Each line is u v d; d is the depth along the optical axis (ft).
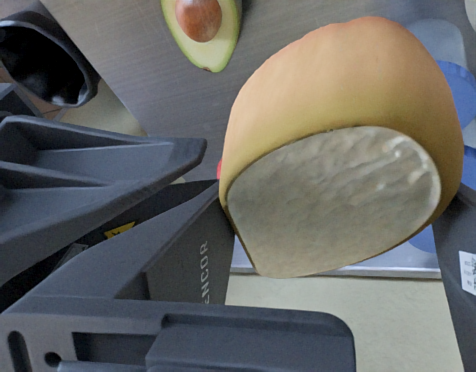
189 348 0.189
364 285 1.575
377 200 0.337
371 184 0.317
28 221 0.449
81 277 0.253
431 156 0.268
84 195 0.456
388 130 0.249
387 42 0.265
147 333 0.208
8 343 0.230
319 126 0.255
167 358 0.185
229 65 1.240
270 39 1.136
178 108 1.443
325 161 0.294
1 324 0.226
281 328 0.197
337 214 0.370
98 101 4.341
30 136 0.524
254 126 0.298
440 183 0.297
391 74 0.249
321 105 0.256
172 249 0.292
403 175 0.297
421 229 0.372
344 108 0.247
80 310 0.219
